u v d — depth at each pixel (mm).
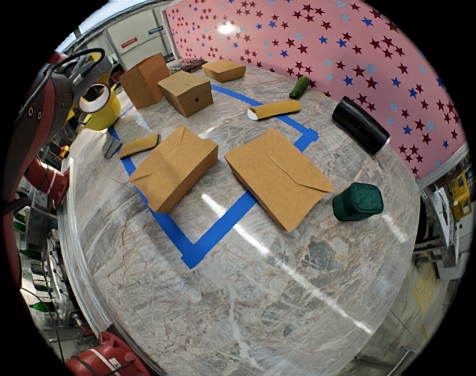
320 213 287
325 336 191
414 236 225
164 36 1298
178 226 299
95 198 348
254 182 255
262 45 402
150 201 255
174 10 265
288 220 229
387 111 262
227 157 279
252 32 351
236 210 302
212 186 324
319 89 438
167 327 222
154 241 291
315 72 380
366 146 326
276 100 422
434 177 175
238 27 348
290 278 250
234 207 305
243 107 414
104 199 342
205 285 256
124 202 330
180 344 206
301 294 236
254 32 347
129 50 1083
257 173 258
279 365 175
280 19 226
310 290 236
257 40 386
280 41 337
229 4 209
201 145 289
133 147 370
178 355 193
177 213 309
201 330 221
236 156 274
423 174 239
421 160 224
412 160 271
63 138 1331
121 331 197
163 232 297
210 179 331
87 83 66
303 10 135
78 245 280
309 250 264
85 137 524
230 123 389
